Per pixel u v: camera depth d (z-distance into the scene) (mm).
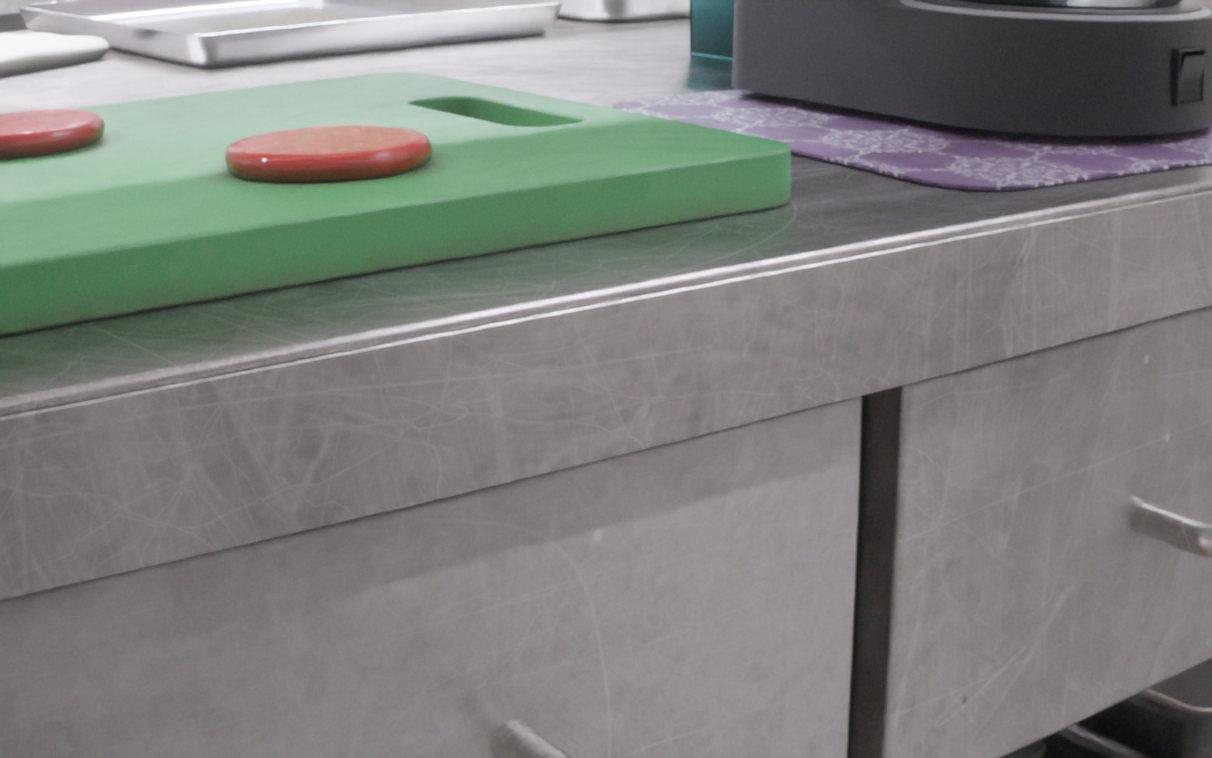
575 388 440
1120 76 615
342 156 488
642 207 502
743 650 509
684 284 452
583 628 474
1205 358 606
